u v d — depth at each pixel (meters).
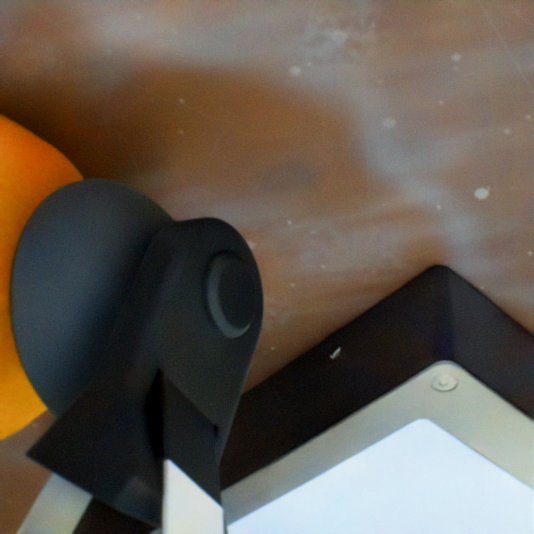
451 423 0.181
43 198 0.150
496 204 0.182
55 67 0.166
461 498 0.197
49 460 0.116
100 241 0.138
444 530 0.204
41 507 0.123
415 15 0.158
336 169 0.178
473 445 0.185
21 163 0.151
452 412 0.179
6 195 0.145
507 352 0.189
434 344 0.175
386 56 0.163
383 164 0.177
